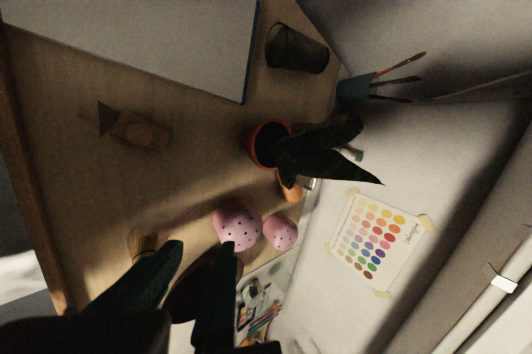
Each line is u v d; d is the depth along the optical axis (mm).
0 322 541
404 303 341
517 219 165
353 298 448
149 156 185
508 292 136
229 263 81
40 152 125
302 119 367
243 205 273
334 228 518
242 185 306
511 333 128
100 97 140
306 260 623
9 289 197
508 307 130
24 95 111
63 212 146
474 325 151
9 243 186
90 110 139
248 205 282
